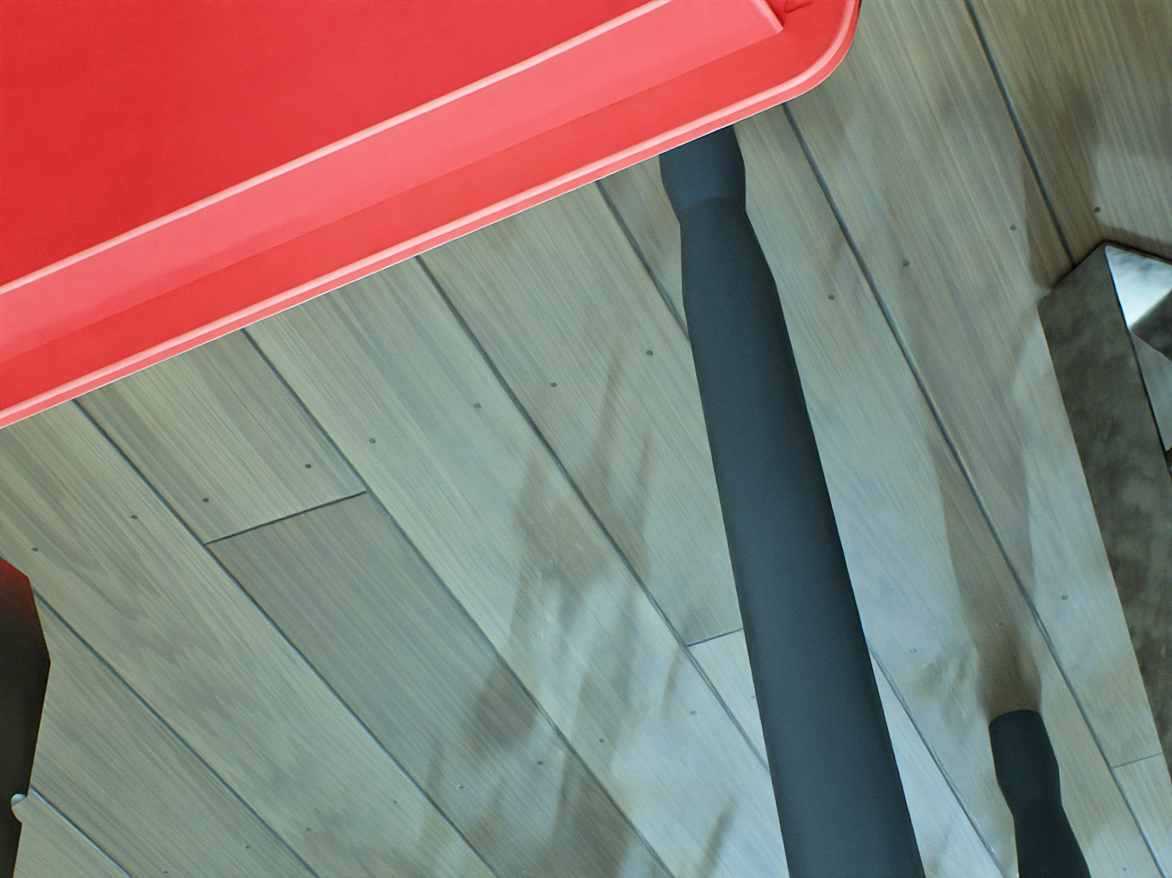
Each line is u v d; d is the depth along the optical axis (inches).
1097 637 89.75
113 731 86.37
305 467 78.07
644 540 82.69
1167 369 79.94
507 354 75.64
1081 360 74.59
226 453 77.17
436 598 83.46
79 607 81.47
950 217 73.91
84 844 90.90
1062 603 88.05
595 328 75.33
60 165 9.40
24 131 9.52
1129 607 71.54
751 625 62.20
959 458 81.75
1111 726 93.88
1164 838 99.98
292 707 86.69
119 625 82.37
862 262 74.77
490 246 72.39
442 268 72.77
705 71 8.92
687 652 87.31
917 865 59.13
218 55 9.33
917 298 76.17
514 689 87.57
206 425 76.18
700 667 88.03
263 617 83.02
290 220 9.21
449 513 80.49
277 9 9.32
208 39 9.38
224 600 82.15
